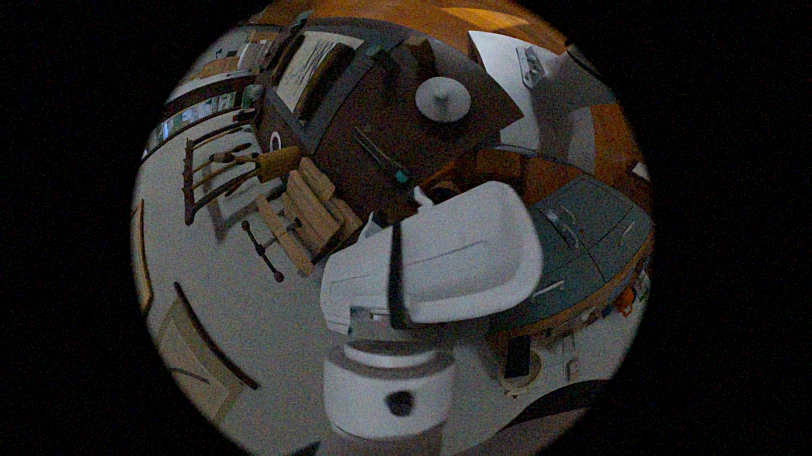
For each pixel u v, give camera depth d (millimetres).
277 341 199
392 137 184
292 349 215
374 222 158
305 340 254
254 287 221
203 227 126
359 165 233
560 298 181
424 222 91
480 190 72
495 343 313
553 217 385
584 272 126
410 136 173
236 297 169
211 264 133
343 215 285
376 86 136
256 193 296
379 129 182
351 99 161
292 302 283
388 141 190
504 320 320
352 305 77
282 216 350
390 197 245
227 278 165
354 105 167
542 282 286
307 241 342
